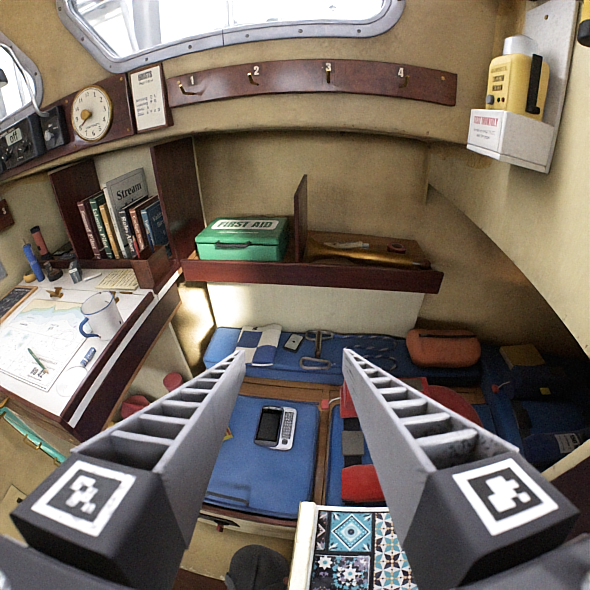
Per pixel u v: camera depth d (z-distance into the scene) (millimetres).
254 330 1003
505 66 222
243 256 778
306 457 624
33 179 773
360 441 638
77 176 742
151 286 688
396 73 368
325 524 238
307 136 845
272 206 1005
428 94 379
